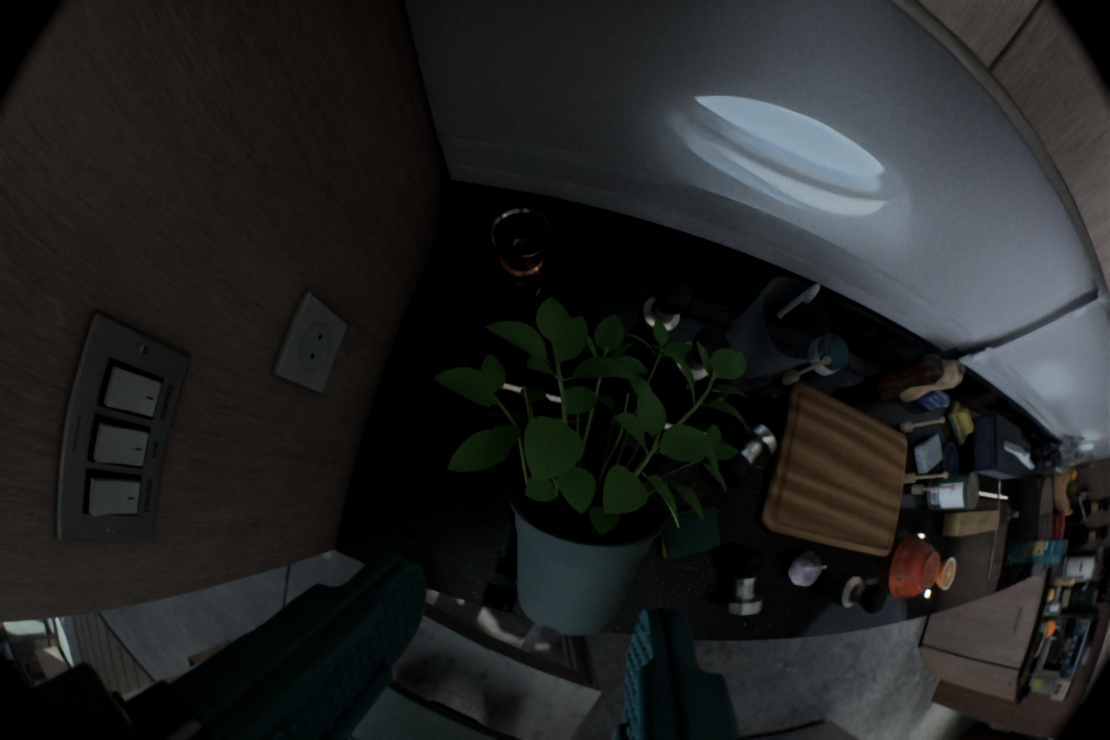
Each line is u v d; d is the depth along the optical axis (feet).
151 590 0.390
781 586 1.417
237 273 0.651
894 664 3.471
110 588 0.264
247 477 0.803
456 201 1.736
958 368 1.267
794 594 1.403
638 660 0.212
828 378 1.730
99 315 0.280
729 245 1.595
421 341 1.664
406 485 1.484
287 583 3.691
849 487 1.506
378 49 0.788
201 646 3.053
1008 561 1.341
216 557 0.652
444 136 1.326
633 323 1.743
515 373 1.646
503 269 1.643
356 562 3.893
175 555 0.497
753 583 1.298
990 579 1.313
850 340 1.810
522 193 1.653
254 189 0.613
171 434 0.514
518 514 1.029
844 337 1.811
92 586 0.214
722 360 1.150
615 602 1.049
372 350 1.472
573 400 1.051
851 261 1.323
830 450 1.557
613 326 1.284
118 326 0.330
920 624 3.674
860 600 1.219
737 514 1.516
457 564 1.405
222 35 0.299
